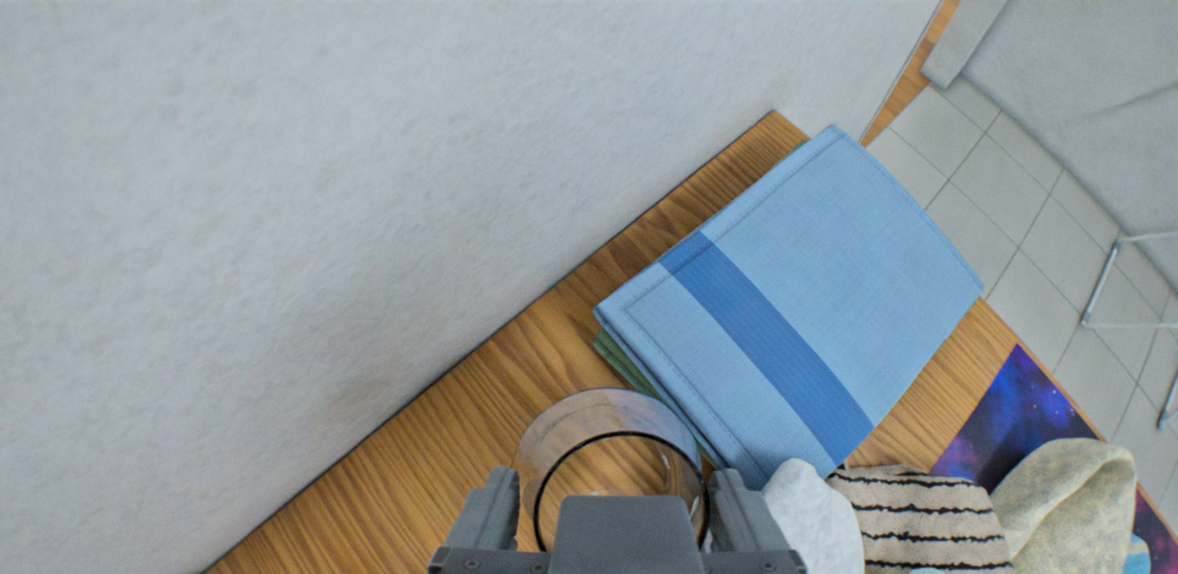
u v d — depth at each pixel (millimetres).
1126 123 1176
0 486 137
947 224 1397
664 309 330
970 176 1458
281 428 274
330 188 183
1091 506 262
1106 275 1293
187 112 122
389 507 342
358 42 148
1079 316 1267
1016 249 1359
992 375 356
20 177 94
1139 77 1060
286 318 215
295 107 148
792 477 257
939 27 1713
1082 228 1379
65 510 176
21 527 157
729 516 180
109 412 167
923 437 343
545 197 300
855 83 612
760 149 439
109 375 157
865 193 356
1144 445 1100
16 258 104
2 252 99
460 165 228
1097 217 1390
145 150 119
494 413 365
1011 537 281
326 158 172
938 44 1490
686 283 336
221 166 143
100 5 86
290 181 167
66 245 116
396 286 260
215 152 138
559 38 210
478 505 187
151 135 118
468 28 174
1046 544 270
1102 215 1392
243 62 125
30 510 157
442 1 158
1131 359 1202
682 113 341
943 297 330
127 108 107
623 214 399
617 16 223
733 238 346
